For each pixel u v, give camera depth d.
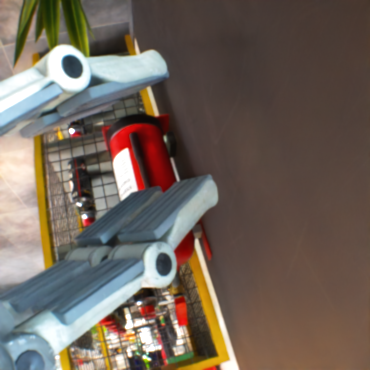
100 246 0.145
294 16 0.255
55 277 0.118
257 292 0.502
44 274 0.127
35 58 1.270
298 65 0.270
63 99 0.105
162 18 0.727
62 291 0.100
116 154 0.841
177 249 0.718
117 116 1.610
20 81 0.090
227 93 0.450
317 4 0.222
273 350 0.476
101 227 0.144
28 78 0.092
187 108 0.690
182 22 0.580
